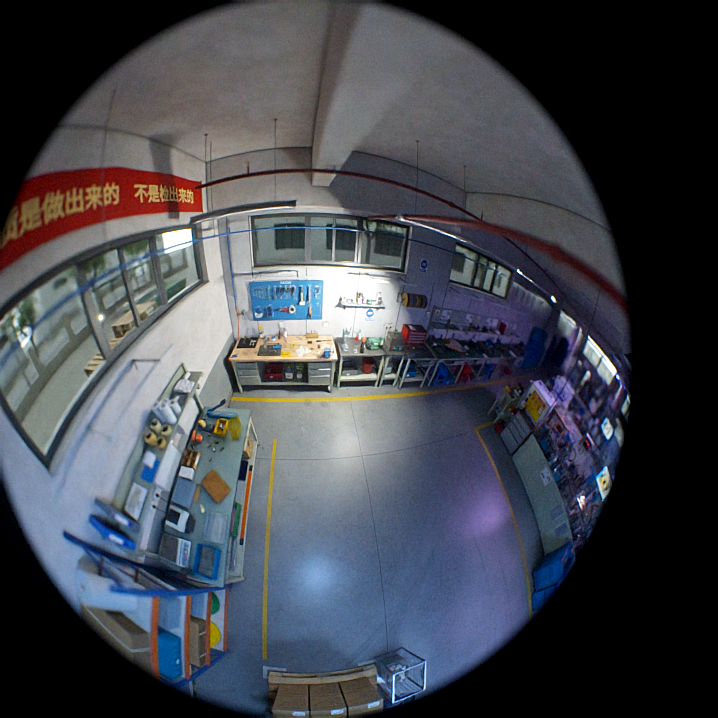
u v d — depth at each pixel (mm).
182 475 1549
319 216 2752
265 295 3370
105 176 415
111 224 686
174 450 1400
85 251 549
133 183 734
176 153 1099
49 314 224
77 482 379
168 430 1329
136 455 1048
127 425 1032
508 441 2153
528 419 1789
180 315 1928
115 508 628
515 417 2076
